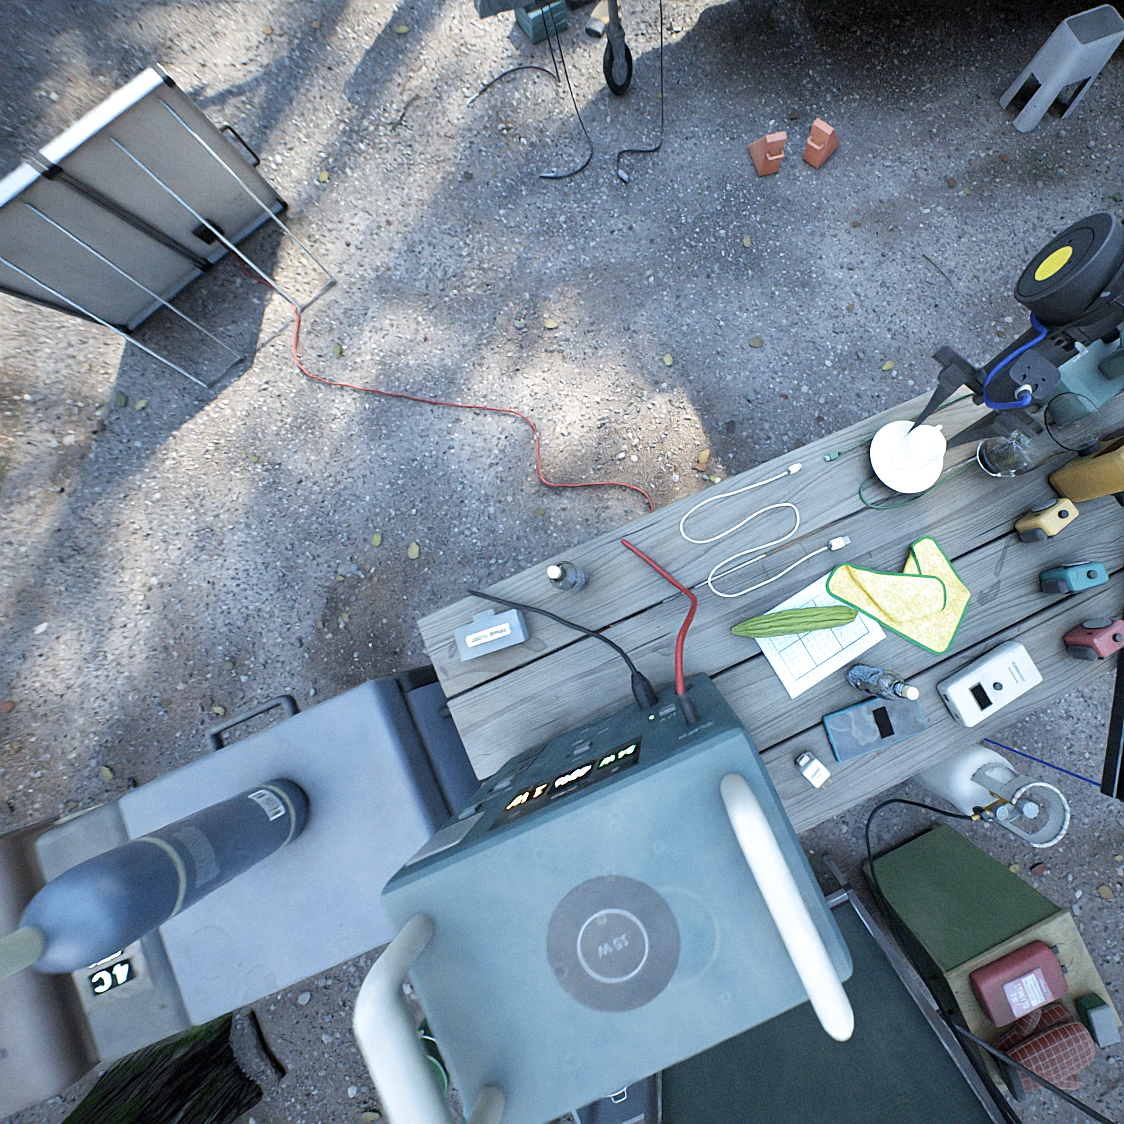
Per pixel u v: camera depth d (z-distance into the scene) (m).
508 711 0.442
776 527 0.460
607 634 0.450
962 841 1.072
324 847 0.405
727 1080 0.749
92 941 0.244
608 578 0.455
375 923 0.398
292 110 1.434
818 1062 0.715
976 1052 0.805
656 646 0.448
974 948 0.810
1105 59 1.257
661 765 0.226
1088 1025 0.752
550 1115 0.204
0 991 0.409
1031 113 1.361
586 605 0.452
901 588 0.439
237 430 1.316
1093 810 1.190
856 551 0.457
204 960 0.394
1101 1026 0.740
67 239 1.022
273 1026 1.141
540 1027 0.209
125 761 1.211
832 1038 0.742
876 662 0.446
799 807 0.432
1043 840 0.774
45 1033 0.412
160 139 0.996
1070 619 0.449
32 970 0.421
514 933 0.213
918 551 0.454
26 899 0.436
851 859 1.185
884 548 0.458
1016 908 0.846
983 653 0.446
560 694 0.444
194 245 1.279
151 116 0.948
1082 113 1.425
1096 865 1.174
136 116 0.928
